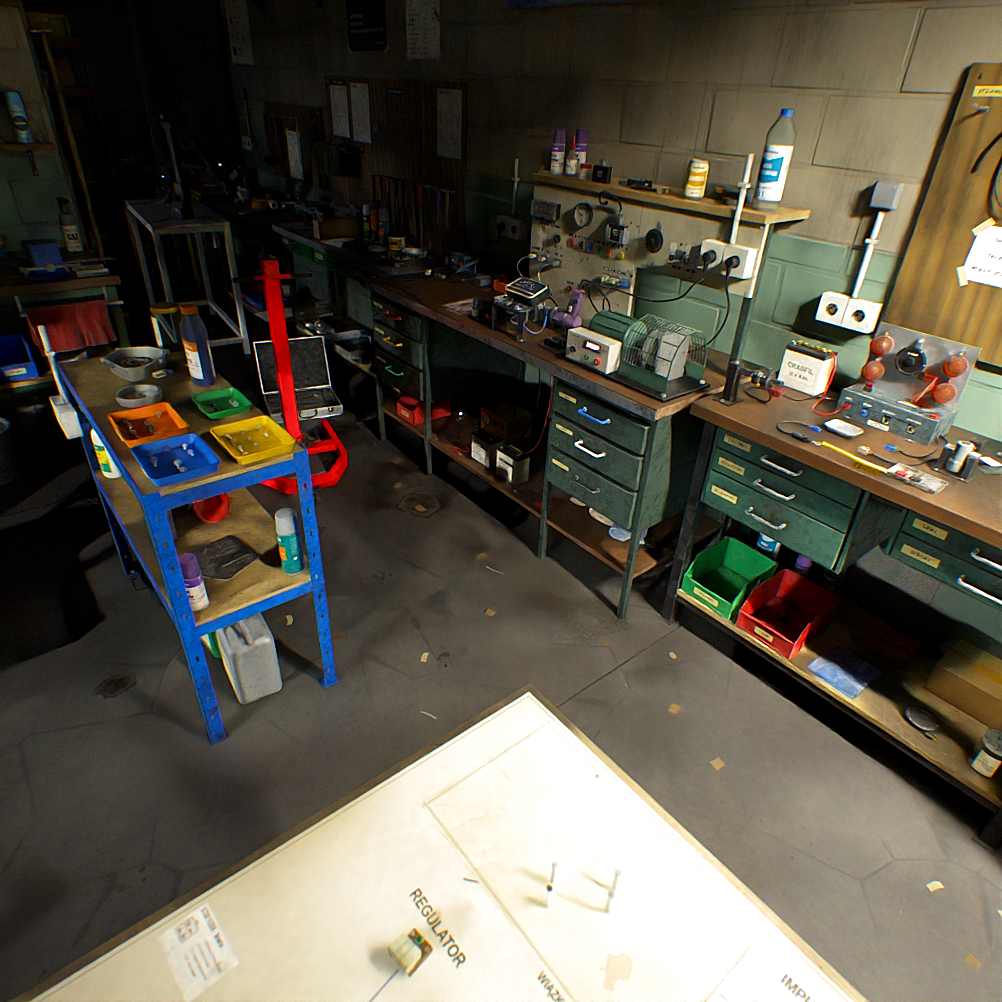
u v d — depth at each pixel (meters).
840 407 1.985
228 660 1.974
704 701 2.155
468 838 0.900
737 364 1.969
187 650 1.737
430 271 3.321
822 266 2.122
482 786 0.968
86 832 1.693
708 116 2.266
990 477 1.694
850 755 2.003
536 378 3.395
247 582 1.866
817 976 0.779
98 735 1.939
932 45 1.735
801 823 1.806
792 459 1.854
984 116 1.684
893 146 1.872
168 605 1.770
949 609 2.140
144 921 0.795
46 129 3.022
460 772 0.987
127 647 2.238
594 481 2.334
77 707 2.020
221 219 4.184
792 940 0.811
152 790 1.800
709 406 1.998
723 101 2.208
